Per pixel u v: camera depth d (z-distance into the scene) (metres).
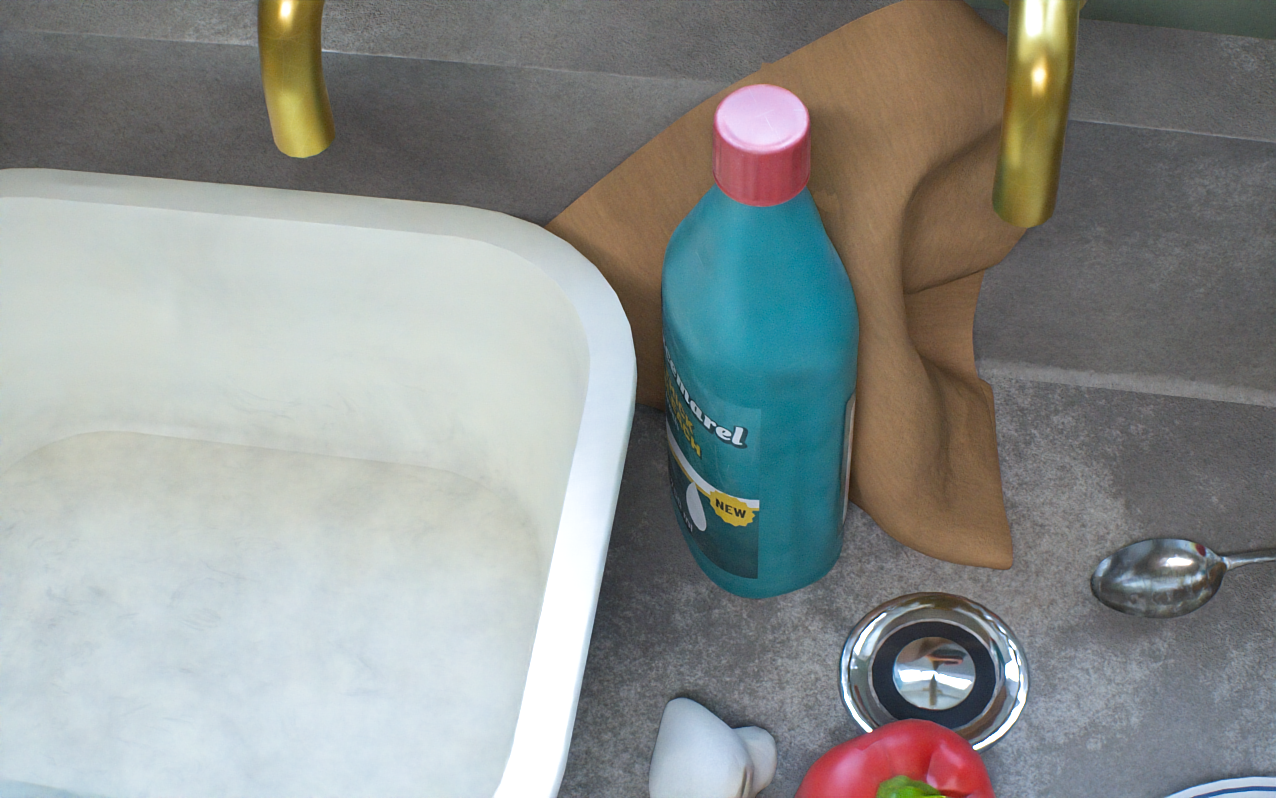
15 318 1.004
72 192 0.960
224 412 1.037
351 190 1.033
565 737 0.801
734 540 0.948
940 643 0.970
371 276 0.959
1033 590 0.987
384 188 1.028
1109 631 0.973
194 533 1.017
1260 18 0.946
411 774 0.943
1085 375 1.050
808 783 0.870
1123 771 0.933
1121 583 0.981
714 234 0.835
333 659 0.977
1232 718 0.945
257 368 1.012
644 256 0.966
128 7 0.982
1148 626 0.973
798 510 0.932
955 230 0.961
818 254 0.838
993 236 0.964
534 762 0.794
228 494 1.029
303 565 1.005
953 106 0.900
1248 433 1.030
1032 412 1.042
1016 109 0.747
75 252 0.978
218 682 0.972
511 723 0.955
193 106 1.003
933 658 0.966
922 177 0.902
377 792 0.939
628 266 0.972
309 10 0.776
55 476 1.039
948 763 0.871
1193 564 0.982
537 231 0.935
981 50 0.912
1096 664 0.964
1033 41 0.742
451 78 0.962
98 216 0.960
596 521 0.852
